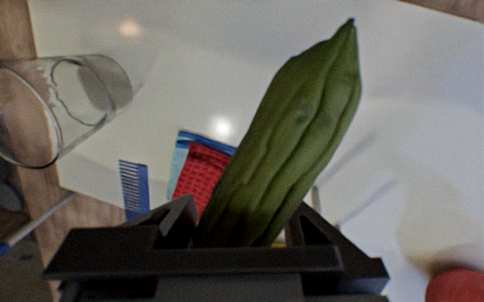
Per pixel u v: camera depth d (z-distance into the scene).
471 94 0.188
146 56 0.231
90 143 0.297
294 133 0.074
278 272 0.068
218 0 0.196
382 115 0.210
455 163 0.215
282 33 0.197
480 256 0.253
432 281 0.256
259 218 0.091
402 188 0.237
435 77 0.188
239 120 0.241
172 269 0.070
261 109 0.086
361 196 0.251
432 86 0.192
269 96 0.083
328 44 0.072
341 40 0.071
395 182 0.236
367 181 0.242
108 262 0.073
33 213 0.397
